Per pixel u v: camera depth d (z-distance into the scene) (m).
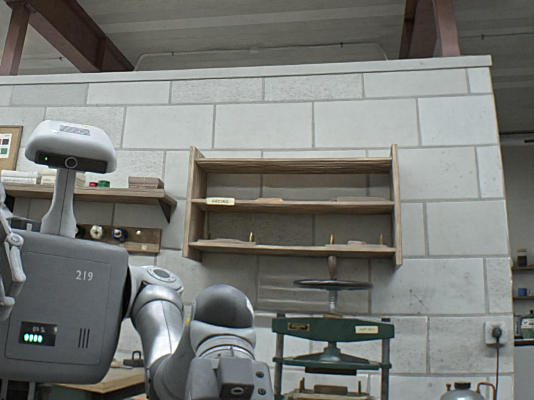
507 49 3.974
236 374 0.506
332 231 2.274
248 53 4.485
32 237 1.051
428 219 2.163
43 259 1.040
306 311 2.168
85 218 2.657
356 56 4.336
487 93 2.295
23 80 3.114
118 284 1.103
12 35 3.335
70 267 1.056
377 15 3.745
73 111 2.939
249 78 2.700
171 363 0.734
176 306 1.082
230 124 2.630
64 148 1.130
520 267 4.859
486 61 2.341
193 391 0.511
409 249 2.140
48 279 1.029
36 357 0.968
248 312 0.620
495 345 1.868
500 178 2.130
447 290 2.022
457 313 1.971
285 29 4.062
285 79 2.638
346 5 3.668
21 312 0.989
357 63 2.541
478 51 4.052
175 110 2.754
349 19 3.835
